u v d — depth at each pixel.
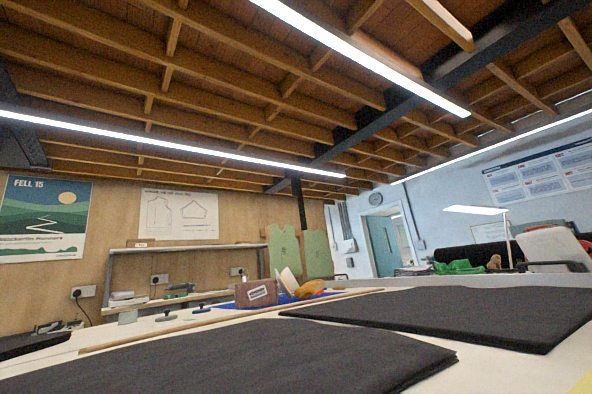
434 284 1.041
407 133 3.234
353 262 5.568
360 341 0.337
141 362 0.366
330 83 2.163
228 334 0.470
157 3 1.440
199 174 3.666
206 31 1.607
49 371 0.405
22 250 2.082
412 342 0.316
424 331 0.374
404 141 3.410
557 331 0.330
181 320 0.823
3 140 2.426
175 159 3.154
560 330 0.334
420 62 2.315
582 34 2.228
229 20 1.712
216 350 0.371
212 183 4.143
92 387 0.299
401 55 2.196
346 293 1.089
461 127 3.373
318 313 0.583
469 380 0.234
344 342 0.339
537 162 3.345
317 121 3.007
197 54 1.952
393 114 2.618
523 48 2.338
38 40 1.755
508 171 3.553
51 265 2.141
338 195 5.770
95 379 0.325
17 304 1.993
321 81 2.112
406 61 2.218
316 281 0.979
